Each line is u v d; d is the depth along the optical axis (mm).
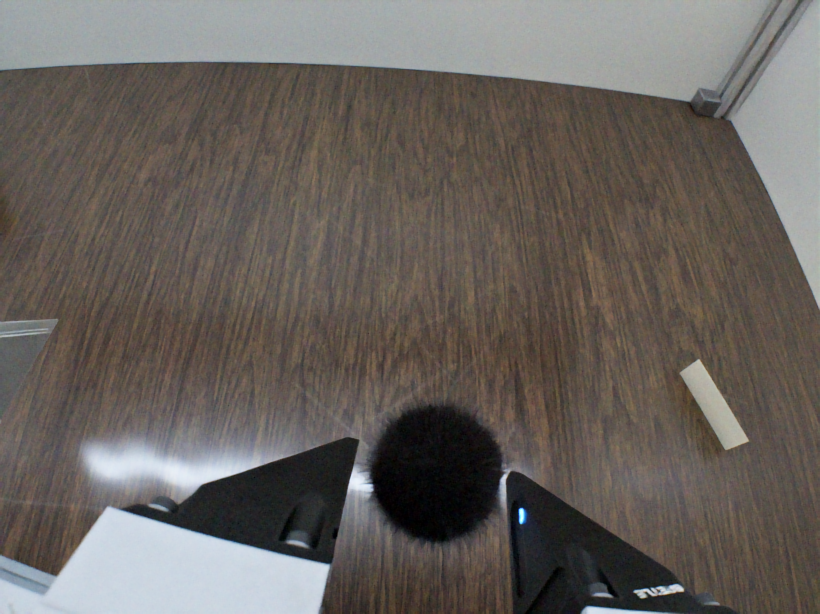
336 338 398
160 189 467
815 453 373
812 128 462
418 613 300
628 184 520
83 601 61
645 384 397
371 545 320
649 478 356
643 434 374
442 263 445
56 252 420
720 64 562
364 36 555
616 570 99
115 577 66
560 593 94
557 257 459
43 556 291
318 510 100
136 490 323
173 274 417
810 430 384
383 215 468
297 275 426
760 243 493
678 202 513
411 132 533
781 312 448
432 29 546
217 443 346
